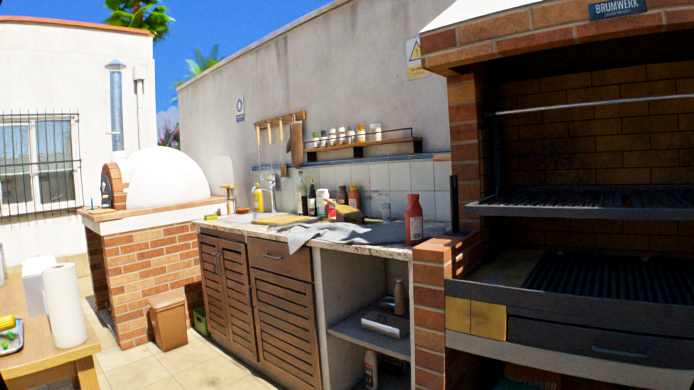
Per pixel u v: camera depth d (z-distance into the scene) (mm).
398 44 1965
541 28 928
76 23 4262
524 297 913
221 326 2447
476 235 1294
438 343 1111
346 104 2267
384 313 1831
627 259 1157
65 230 4271
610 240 1243
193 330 2855
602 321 772
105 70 4676
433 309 1115
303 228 1878
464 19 1086
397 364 1944
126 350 2454
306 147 2557
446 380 1117
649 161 1122
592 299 789
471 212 1055
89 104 4518
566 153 1340
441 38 1148
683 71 1003
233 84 3165
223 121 3335
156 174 2852
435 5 1785
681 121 1028
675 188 1030
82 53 4396
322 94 2404
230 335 2354
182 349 2516
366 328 1666
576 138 1308
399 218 2045
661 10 704
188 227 2922
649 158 1121
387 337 1567
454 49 1121
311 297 1714
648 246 1142
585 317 802
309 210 2420
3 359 773
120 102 2911
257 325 2088
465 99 1324
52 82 4091
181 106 4009
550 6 901
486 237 1350
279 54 2681
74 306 931
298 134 2513
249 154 3067
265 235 1916
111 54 4731
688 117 1009
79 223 4428
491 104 1373
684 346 635
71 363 928
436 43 1162
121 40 4837
